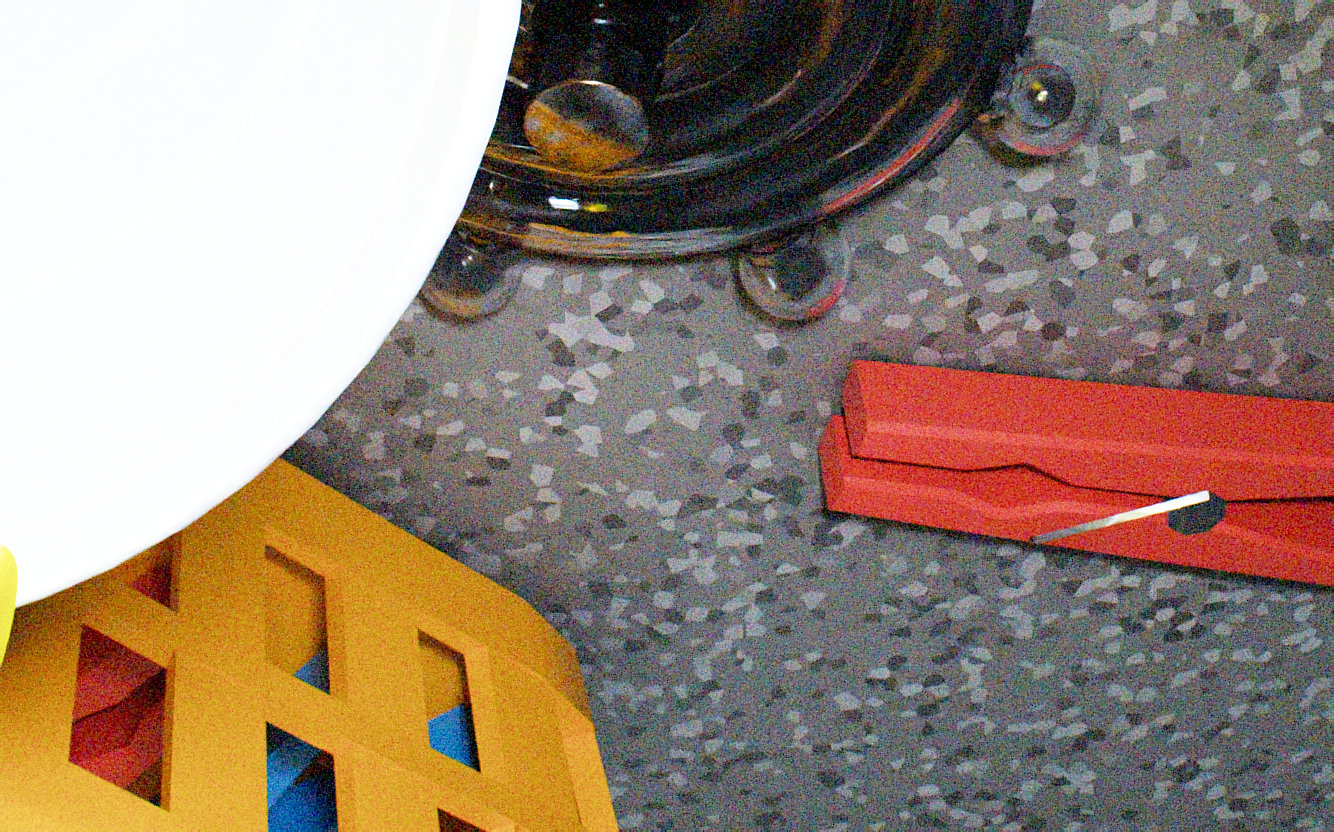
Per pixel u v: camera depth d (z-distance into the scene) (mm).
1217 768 294
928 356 245
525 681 242
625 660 267
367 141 93
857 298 240
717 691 272
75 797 177
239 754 197
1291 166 237
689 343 240
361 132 94
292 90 100
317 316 94
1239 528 253
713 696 272
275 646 253
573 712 248
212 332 98
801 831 290
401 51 91
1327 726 292
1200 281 245
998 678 277
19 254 107
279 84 101
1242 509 256
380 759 213
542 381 241
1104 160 234
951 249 238
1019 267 240
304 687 212
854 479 240
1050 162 233
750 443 249
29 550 98
